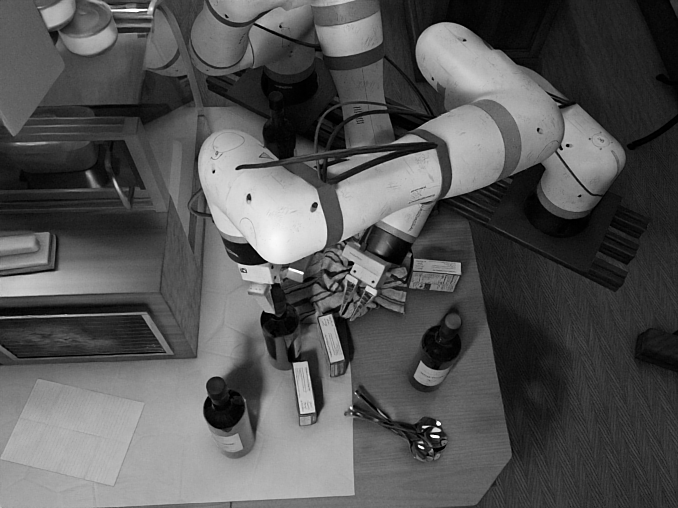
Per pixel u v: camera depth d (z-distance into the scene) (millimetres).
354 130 1175
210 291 1339
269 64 1458
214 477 1151
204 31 1172
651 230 2307
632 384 2011
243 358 1266
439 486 1154
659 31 2766
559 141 890
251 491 1140
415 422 1212
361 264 1122
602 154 1173
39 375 1238
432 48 950
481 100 862
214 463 1163
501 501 1824
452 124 808
